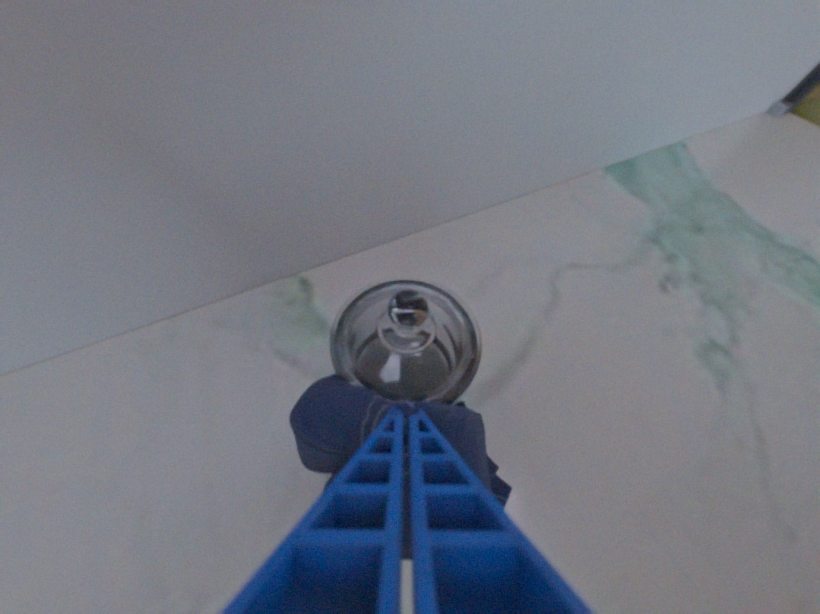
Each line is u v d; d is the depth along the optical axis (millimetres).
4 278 213
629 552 216
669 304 323
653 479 240
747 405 270
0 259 203
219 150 209
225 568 209
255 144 216
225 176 224
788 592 206
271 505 227
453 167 315
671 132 447
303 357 287
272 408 263
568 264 349
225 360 284
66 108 162
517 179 376
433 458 72
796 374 286
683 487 237
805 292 334
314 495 231
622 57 298
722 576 210
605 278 340
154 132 186
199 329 300
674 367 287
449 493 59
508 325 308
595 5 245
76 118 167
